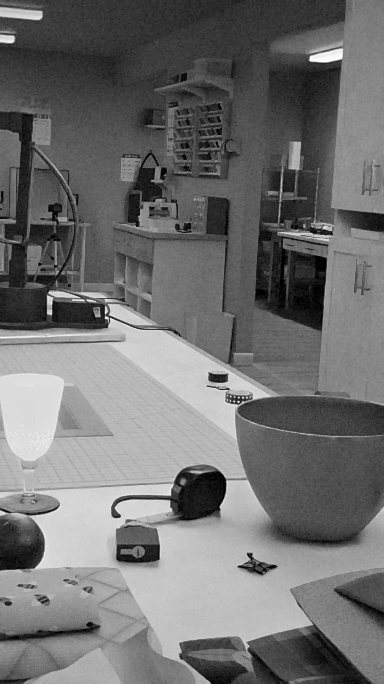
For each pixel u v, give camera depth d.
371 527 1.032
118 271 7.764
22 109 9.837
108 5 6.933
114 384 1.648
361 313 4.081
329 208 10.119
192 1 6.601
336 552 0.957
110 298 2.769
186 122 7.493
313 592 0.713
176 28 7.853
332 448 0.913
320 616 0.684
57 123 9.973
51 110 9.933
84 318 2.126
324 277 9.941
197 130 7.333
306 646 0.717
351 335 4.185
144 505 1.064
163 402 1.536
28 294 2.088
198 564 0.910
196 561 0.917
